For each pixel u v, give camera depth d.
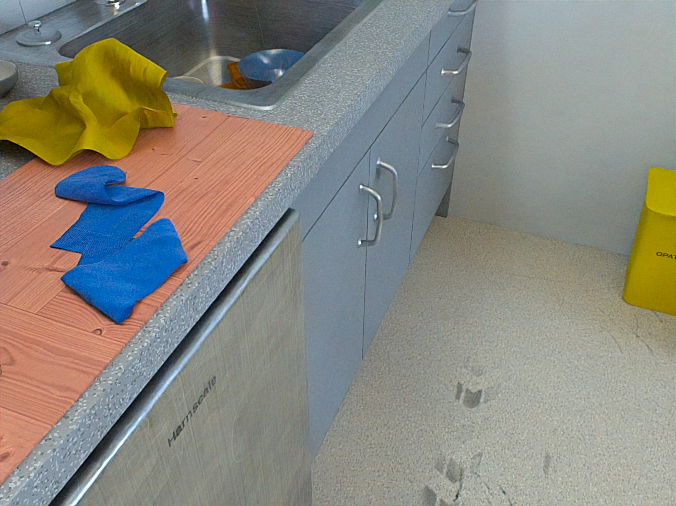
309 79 0.958
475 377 1.690
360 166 1.145
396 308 1.887
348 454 1.511
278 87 0.931
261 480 0.919
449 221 2.219
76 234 0.657
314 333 1.124
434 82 1.544
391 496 1.431
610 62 1.765
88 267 0.602
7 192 0.718
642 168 1.901
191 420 0.665
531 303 1.907
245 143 0.805
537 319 1.856
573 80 1.828
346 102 0.901
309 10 1.312
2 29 1.077
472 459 1.503
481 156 2.071
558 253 2.087
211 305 0.678
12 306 0.580
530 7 1.759
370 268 1.390
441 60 1.558
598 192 1.995
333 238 1.097
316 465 1.489
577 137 1.919
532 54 1.828
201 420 0.687
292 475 1.060
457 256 2.073
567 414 1.603
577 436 1.554
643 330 1.825
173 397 0.617
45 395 0.504
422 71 1.406
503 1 1.775
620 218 2.018
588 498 1.432
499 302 1.909
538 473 1.477
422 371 1.705
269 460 0.931
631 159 1.898
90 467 0.533
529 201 2.101
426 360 1.734
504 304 1.903
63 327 0.560
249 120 0.852
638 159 1.890
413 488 1.446
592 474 1.477
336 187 1.048
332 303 1.184
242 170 0.757
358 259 1.281
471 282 1.977
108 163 0.767
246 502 0.882
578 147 1.935
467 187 2.157
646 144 1.857
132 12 1.189
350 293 1.285
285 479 1.028
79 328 0.559
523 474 1.475
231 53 1.432
